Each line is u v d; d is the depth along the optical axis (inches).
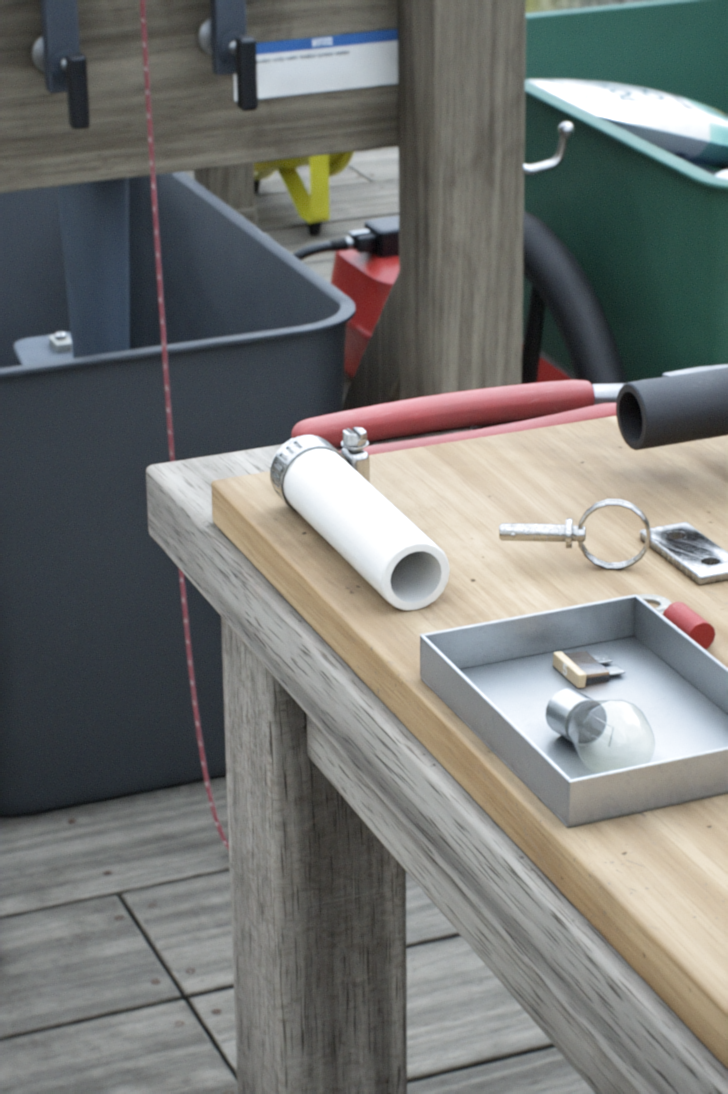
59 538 99.70
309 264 167.04
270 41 95.95
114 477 99.56
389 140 99.09
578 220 109.04
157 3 93.88
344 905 45.31
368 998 46.20
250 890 45.93
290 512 41.11
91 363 97.02
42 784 103.64
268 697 43.38
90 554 100.46
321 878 44.93
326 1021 46.04
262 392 100.47
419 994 92.52
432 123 95.91
